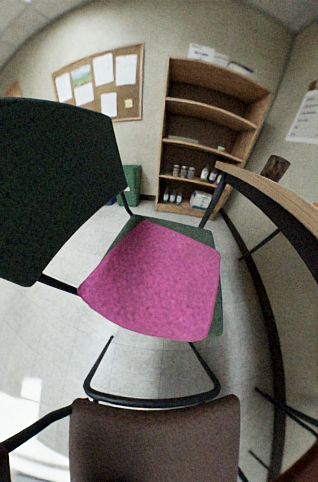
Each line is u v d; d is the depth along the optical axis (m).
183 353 0.375
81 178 0.146
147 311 0.188
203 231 0.392
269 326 0.395
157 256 0.288
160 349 0.388
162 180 1.188
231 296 0.613
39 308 0.370
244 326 0.454
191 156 0.891
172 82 0.301
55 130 0.062
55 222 0.117
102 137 0.152
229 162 0.806
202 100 0.402
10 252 0.053
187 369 0.310
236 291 0.639
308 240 0.064
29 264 0.078
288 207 0.080
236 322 0.481
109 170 0.216
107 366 0.284
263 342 0.348
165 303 0.204
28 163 0.052
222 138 0.656
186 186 1.219
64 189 0.119
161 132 0.549
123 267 0.253
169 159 0.953
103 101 0.406
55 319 0.370
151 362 0.335
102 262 0.254
